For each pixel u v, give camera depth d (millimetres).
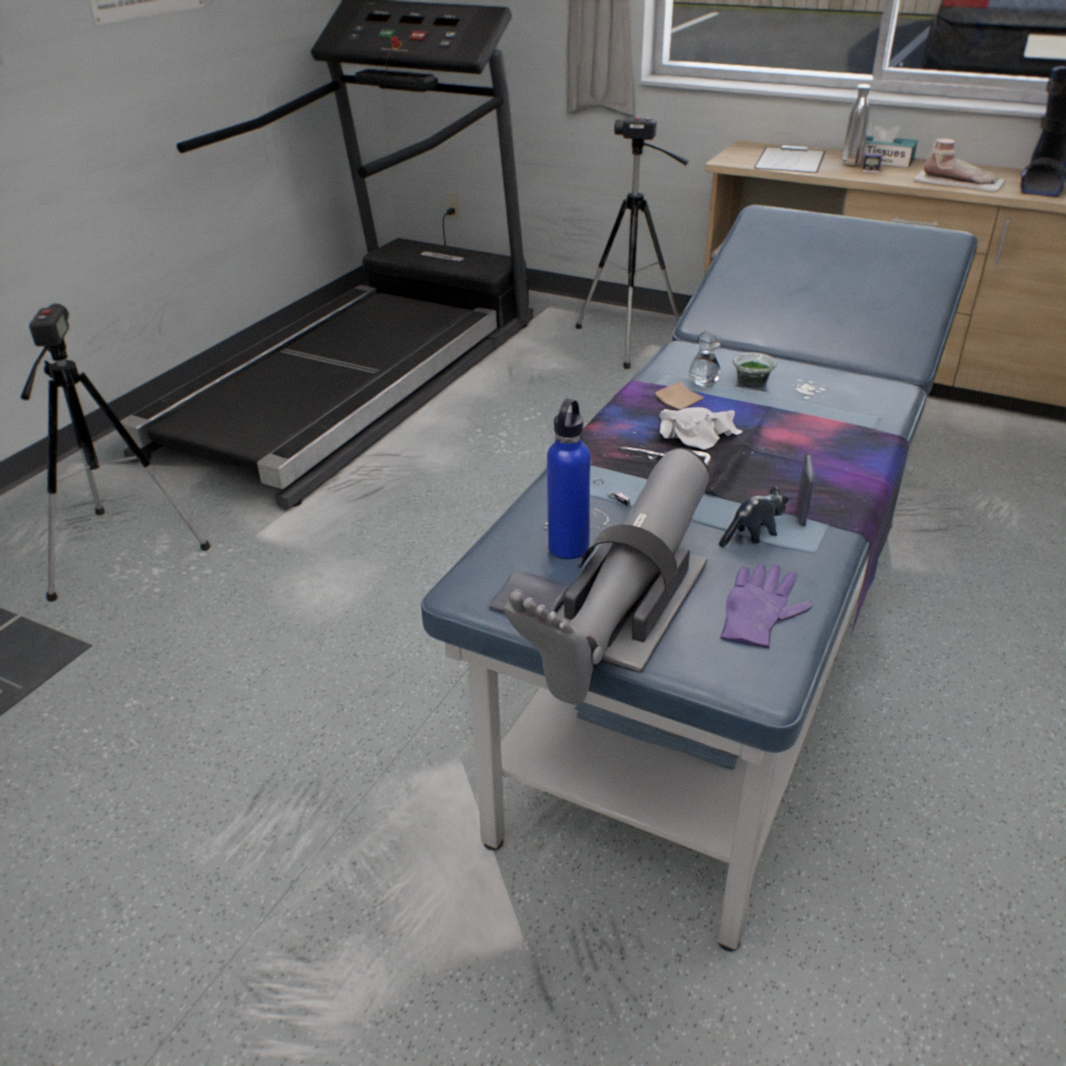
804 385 2230
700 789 1923
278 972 1852
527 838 2096
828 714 2385
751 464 1948
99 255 3375
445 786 2214
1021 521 3054
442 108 4439
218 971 1855
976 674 2494
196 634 2658
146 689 2485
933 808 2149
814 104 3726
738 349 2421
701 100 3907
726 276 2589
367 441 3430
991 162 3558
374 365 3662
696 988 1816
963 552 2924
